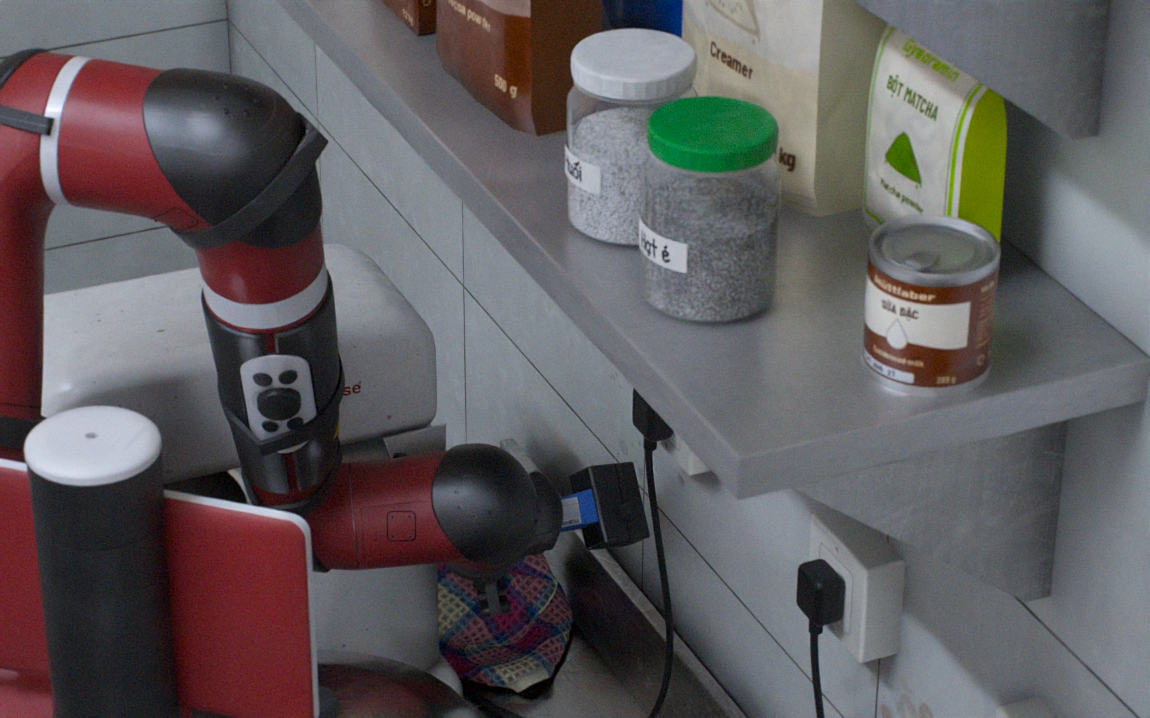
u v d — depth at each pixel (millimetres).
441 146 2078
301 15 2303
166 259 3588
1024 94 1794
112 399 2348
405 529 2338
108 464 1825
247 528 1872
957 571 2118
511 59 2066
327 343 2188
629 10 2181
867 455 1771
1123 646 1932
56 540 1850
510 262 2800
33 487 1845
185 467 2406
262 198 2039
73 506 1831
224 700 1946
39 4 3366
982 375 1804
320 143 2058
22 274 2084
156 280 2466
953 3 1740
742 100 1862
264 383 2180
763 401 1785
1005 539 1963
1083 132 1827
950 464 1911
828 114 1951
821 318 1871
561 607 2741
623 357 1858
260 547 1875
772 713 2467
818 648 2358
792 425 1762
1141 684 1922
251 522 1870
